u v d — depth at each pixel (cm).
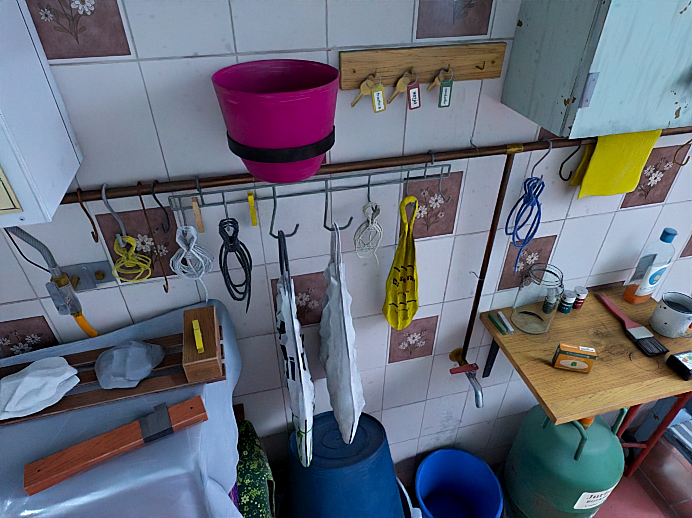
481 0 73.9
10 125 50.4
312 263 97.3
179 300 94.4
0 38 51.2
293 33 69.9
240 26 67.6
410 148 86.8
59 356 83.5
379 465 110.7
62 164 63.4
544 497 136.9
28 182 53.5
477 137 89.1
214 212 84.5
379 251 100.0
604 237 115.8
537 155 95.3
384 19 72.0
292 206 87.9
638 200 110.9
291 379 93.8
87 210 78.3
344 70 73.3
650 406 183.9
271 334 106.9
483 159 92.5
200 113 73.5
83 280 85.5
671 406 163.3
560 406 97.0
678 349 109.9
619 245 119.2
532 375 103.7
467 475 158.3
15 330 88.9
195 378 78.2
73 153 68.3
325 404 128.4
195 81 70.5
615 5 59.0
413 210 90.8
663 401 166.3
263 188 84.1
